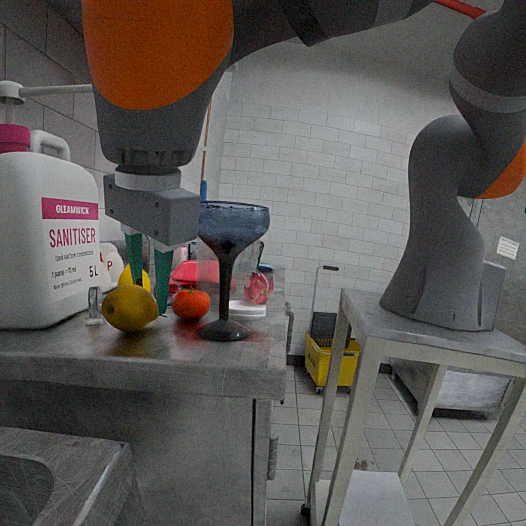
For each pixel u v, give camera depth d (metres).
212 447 0.362
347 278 2.319
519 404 0.559
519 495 1.499
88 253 0.398
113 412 0.323
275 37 0.211
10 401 0.297
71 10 0.281
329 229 2.122
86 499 0.193
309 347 2.274
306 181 1.933
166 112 0.189
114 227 0.738
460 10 0.848
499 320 1.756
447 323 0.564
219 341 0.363
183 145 0.225
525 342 1.852
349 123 1.745
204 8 0.133
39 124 0.358
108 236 0.718
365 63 1.523
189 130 0.218
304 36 0.186
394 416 2.104
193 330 0.388
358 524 0.860
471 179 0.481
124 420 0.330
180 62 0.159
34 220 0.268
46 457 0.220
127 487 0.259
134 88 0.162
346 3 0.148
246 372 0.313
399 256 2.267
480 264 0.556
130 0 0.111
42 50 0.292
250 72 1.497
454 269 0.541
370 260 2.265
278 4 0.168
